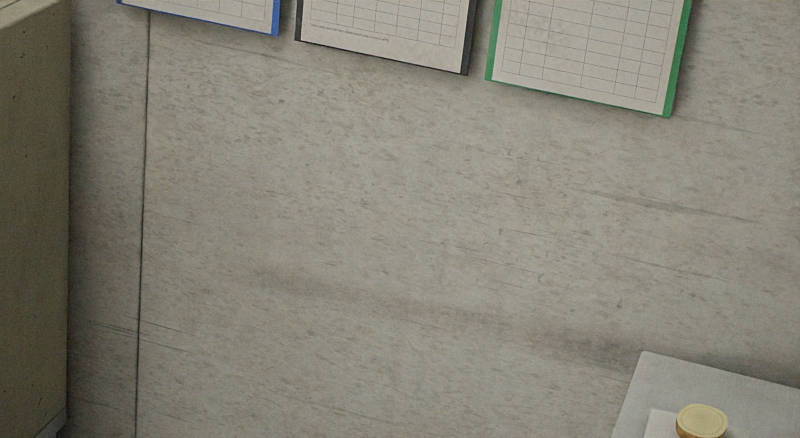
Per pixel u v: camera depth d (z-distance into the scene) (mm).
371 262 1932
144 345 2099
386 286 1938
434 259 1901
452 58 1766
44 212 1960
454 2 1739
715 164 1736
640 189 1777
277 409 2067
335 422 2044
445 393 1970
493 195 1841
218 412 2101
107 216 2038
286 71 1869
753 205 1740
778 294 1771
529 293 1876
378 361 1985
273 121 1901
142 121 1963
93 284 2088
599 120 1761
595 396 1900
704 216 1764
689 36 1690
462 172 1843
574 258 1838
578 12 1697
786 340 1789
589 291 1848
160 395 2123
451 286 1907
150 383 2121
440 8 1748
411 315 1942
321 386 2029
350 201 1908
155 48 1917
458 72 1770
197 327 2058
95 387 2155
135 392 2136
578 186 1801
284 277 1983
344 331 1984
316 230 1940
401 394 1992
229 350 2056
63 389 2135
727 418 1593
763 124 1701
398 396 1995
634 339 1853
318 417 2050
